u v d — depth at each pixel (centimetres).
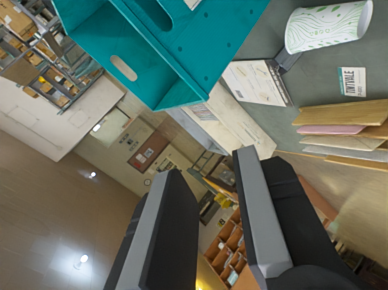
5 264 272.2
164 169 1161.9
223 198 552.7
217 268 401.4
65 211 465.8
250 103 93.5
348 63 52.6
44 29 247.4
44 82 669.5
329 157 77.4
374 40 46.0
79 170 802.5
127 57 78.2
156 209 6.0
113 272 5.5
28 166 548.5
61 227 405.7
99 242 447.3
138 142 1098.6
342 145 59.6
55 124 704.5
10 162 508.2
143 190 1135.7
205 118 112.7
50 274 299.8
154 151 1143.5
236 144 133.3
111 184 940.0
